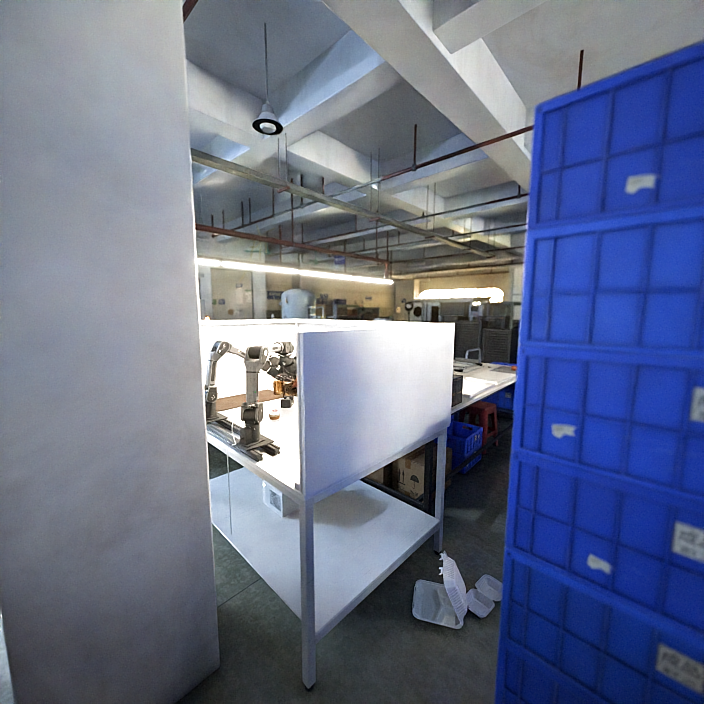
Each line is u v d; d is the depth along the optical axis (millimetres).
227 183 5877
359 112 3761
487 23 2136
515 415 814
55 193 842
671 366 615
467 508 2386
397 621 1518
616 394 681
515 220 7655
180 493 1141
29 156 802
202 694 1228
